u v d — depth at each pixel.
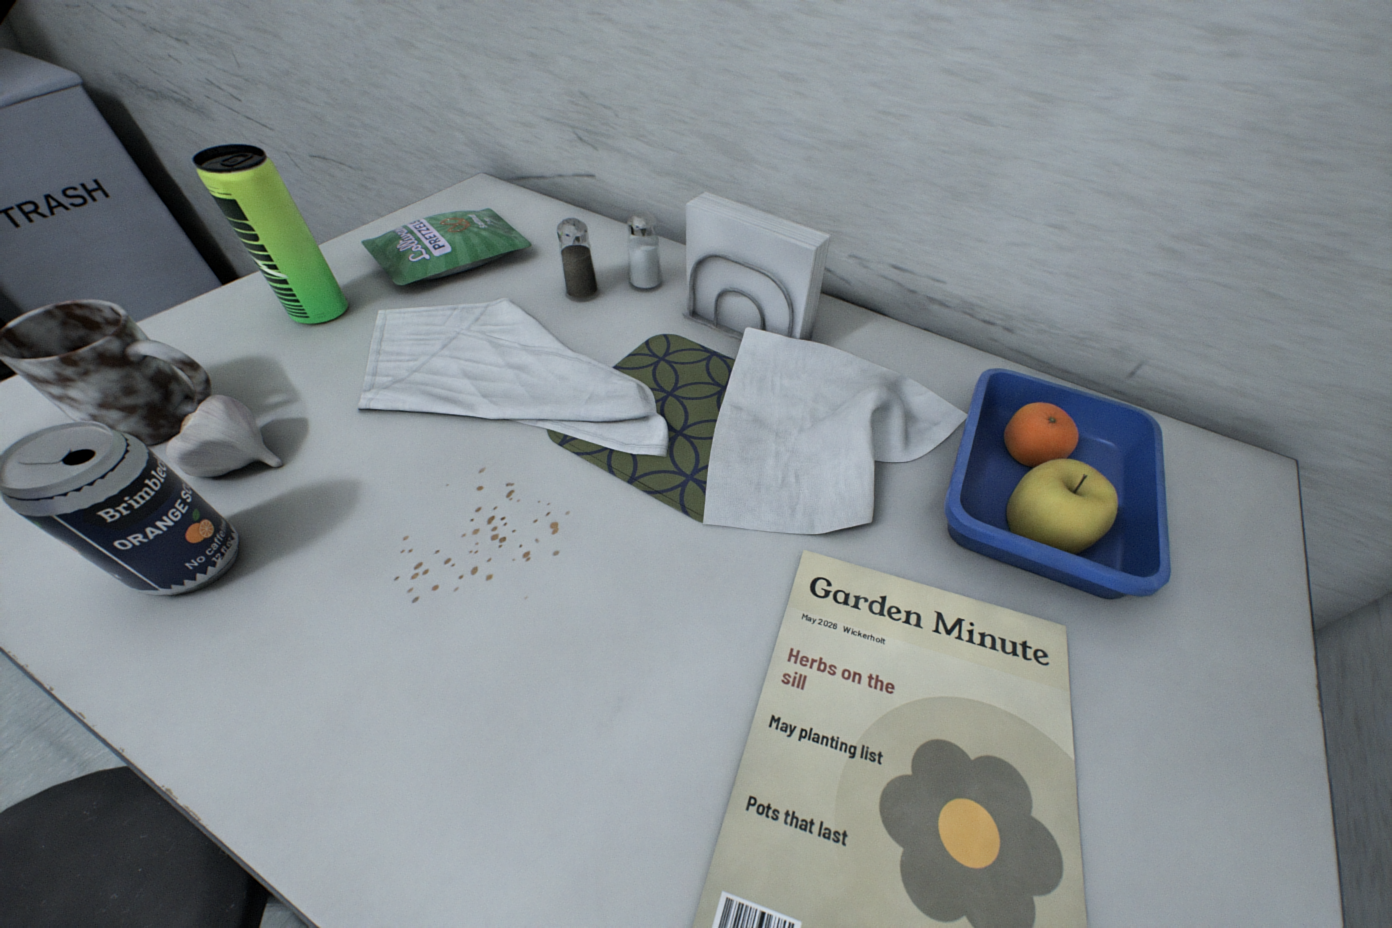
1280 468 0.583
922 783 0.372
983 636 0.440
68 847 0.558
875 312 0.717
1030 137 0.542
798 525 0.499
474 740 0.375
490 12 0.731
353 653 0.407
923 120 0.575
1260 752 0.403
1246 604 0.479
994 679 0.419
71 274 1.334
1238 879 0.354
